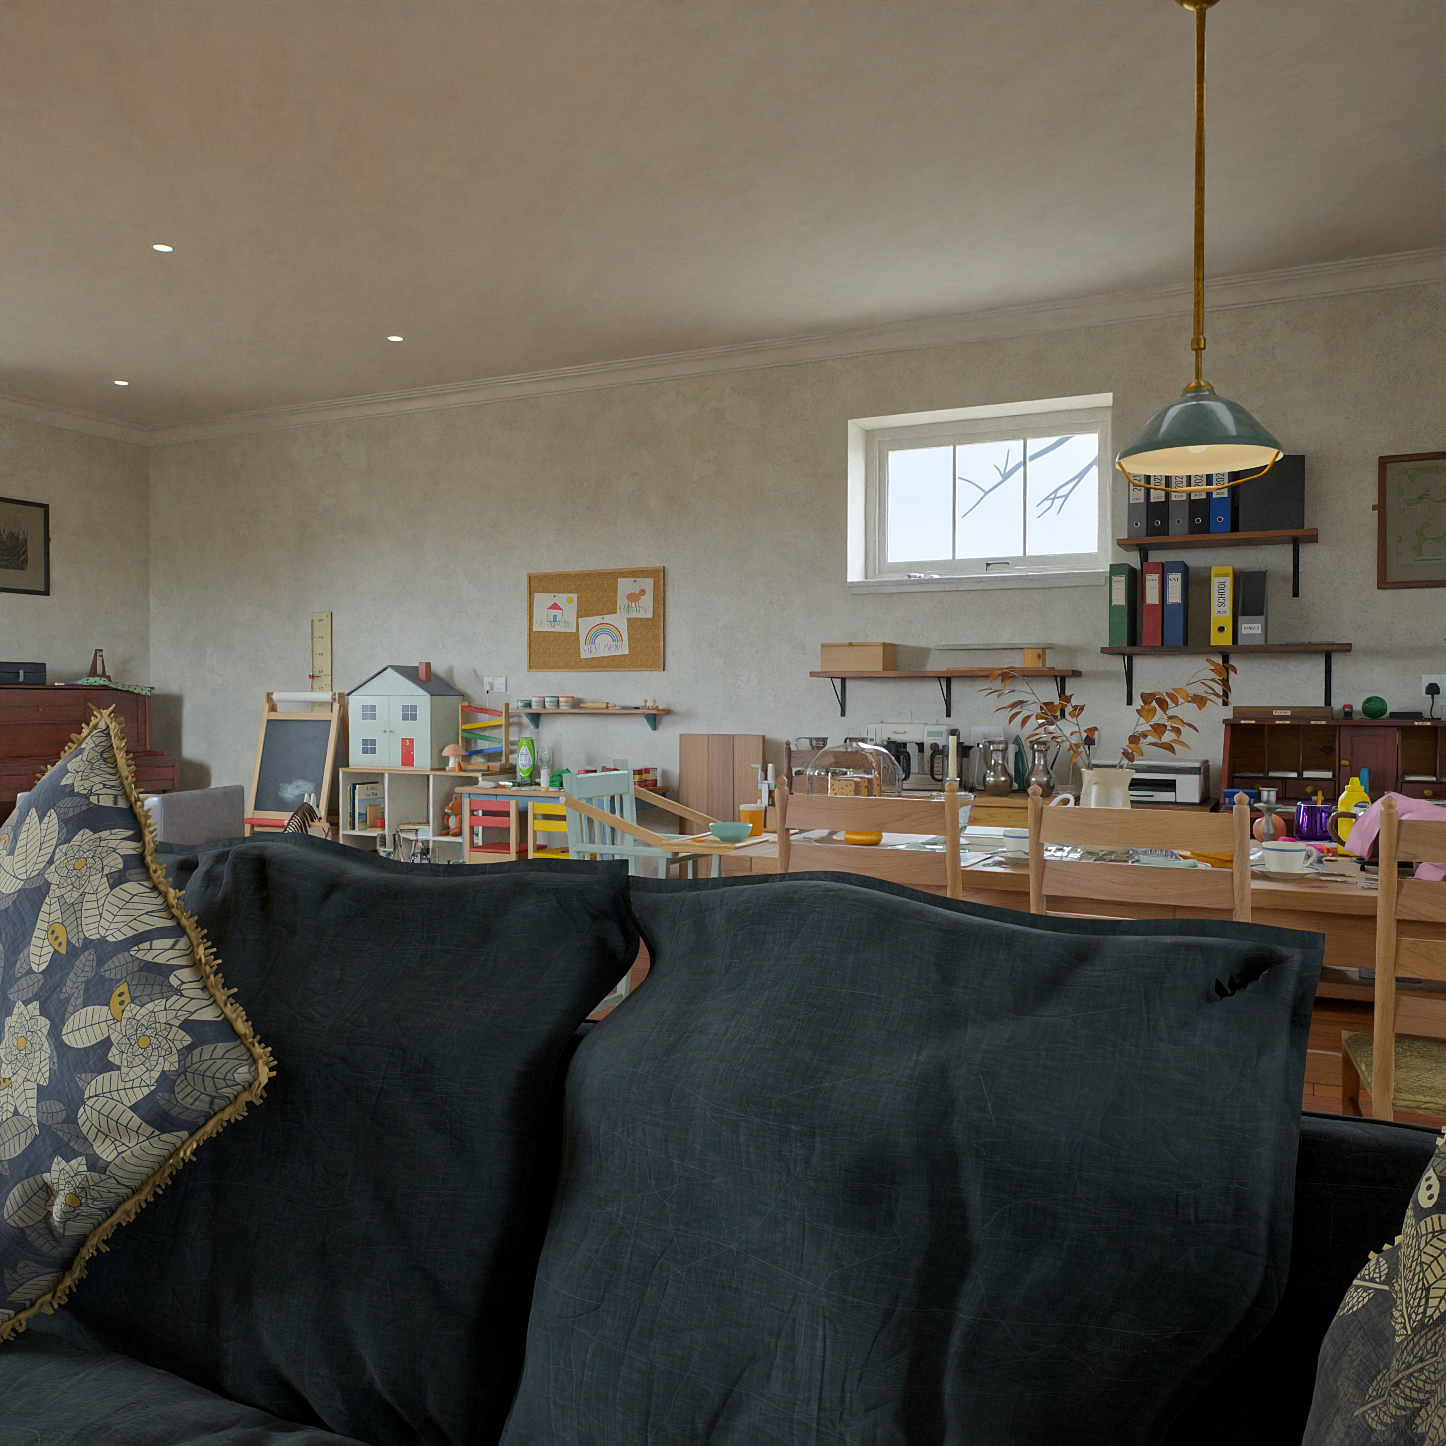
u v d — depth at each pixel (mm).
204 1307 1292
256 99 3520
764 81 3410
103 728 1497
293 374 6503
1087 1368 936
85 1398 1202
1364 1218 1040
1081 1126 979
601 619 6399
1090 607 5328
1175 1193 944
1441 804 4363
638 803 6020
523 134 3734
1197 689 5141
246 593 7526
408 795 6751
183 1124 1228
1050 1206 957
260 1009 1364
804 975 1151
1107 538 5535
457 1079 1262
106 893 1329
